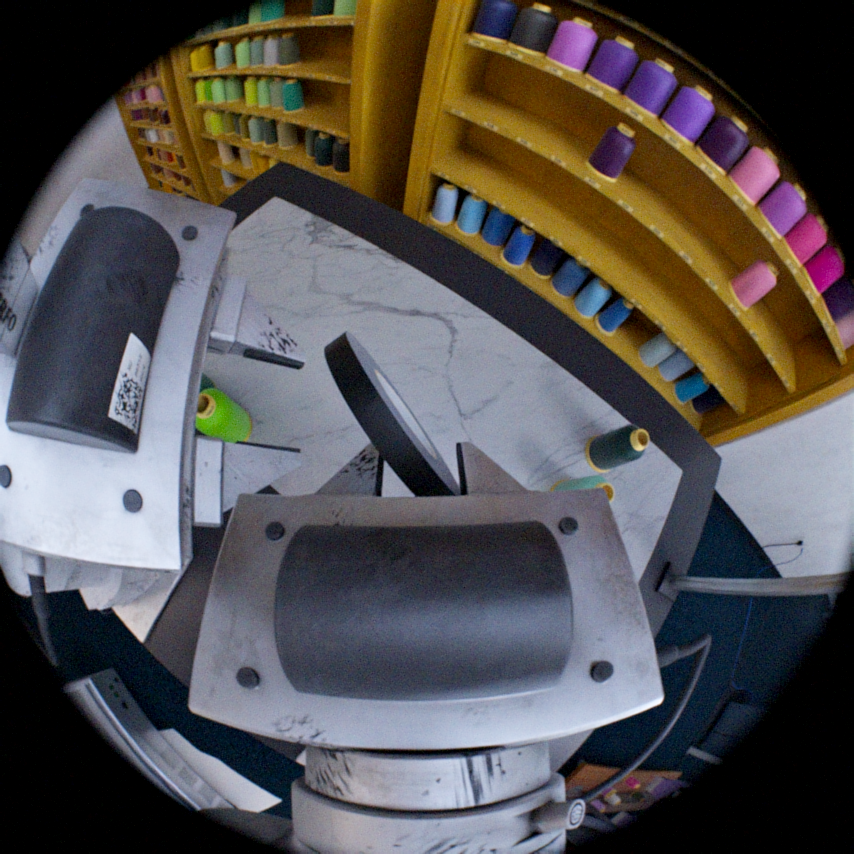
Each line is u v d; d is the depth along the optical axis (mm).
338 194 621
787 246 265
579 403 560
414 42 403
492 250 762
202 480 102
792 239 250
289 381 506
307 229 585
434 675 60
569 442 539
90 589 294
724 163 257
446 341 555
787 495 990
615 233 630
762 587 279
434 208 732
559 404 554
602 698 59
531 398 549
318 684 60
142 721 734
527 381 556
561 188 621
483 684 60
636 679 61
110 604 311
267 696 61
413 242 604
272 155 799
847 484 601
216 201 1175
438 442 511
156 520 72
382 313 554
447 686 60
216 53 425
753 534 1370
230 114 733
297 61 478
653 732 1062
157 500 74
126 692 792
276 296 540
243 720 54
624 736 1057
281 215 589
